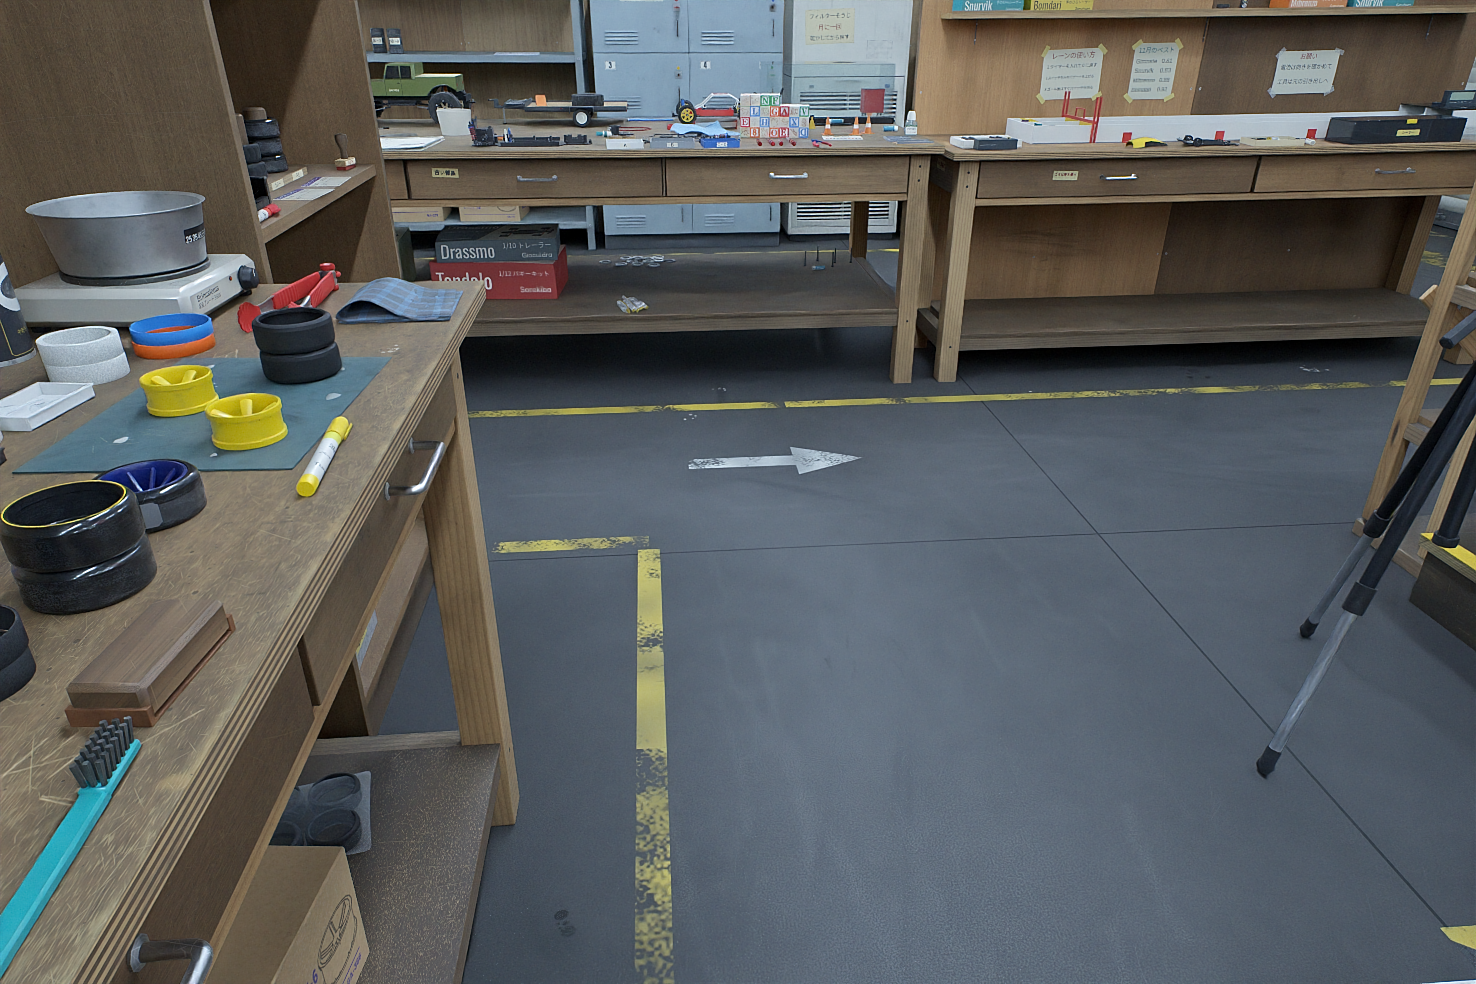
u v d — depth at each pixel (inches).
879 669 70.99
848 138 117.89
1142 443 108.23
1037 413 116.31
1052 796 59.59
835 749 63.29
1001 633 75.14
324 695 26.45
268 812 22.57
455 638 51.17
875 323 122.09
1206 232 138.88
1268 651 73.16
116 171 43.70
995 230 135.88
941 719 66.00
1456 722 66.04
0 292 34.38
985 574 83.01
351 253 69.61
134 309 37.93
